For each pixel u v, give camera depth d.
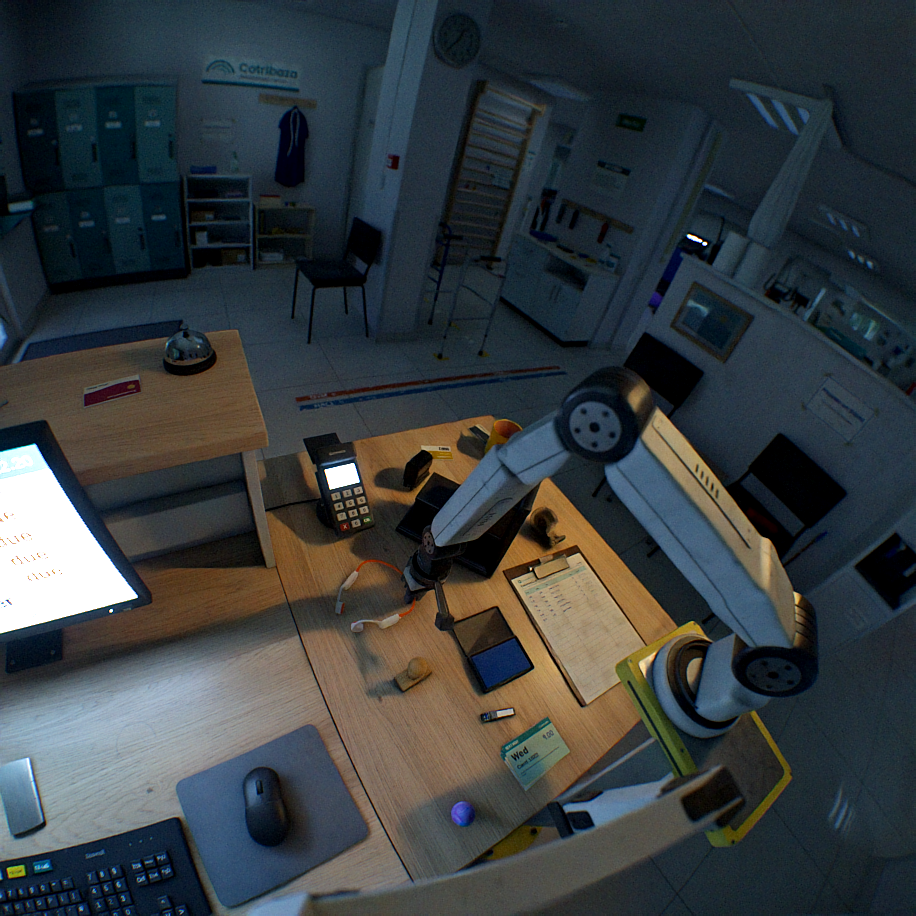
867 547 1.175
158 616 0.575
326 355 2.664
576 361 3.623
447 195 4.371
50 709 0.404
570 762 0.565
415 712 0.583
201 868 0.339
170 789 0.400
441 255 4.805
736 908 0.783
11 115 1.451
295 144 3.107
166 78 2.046
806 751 1.259
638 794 0.242
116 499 0.528
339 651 0.628
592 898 0.828
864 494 1.398
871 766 1.194
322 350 2.701
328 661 0.611
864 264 4.798
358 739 0.531
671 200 3.005
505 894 0.136
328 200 3.739
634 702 0.426
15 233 1.813
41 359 0.472
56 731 0.387
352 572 0.747
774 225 1.616
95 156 2.040
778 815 1.042
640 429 0.317
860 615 1.201
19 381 0.427
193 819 0.380
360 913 0.120
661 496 0.314
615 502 2.241
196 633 0.577
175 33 1.958
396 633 0.678
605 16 1.505
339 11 2.290
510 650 0.689
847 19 0.630
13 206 1.590
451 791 0.503
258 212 3.342
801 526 1.685
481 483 0.458
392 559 0.792
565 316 3.600
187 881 0.313
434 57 1.711
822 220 3.877
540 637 0.736
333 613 0.676
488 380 2.923
